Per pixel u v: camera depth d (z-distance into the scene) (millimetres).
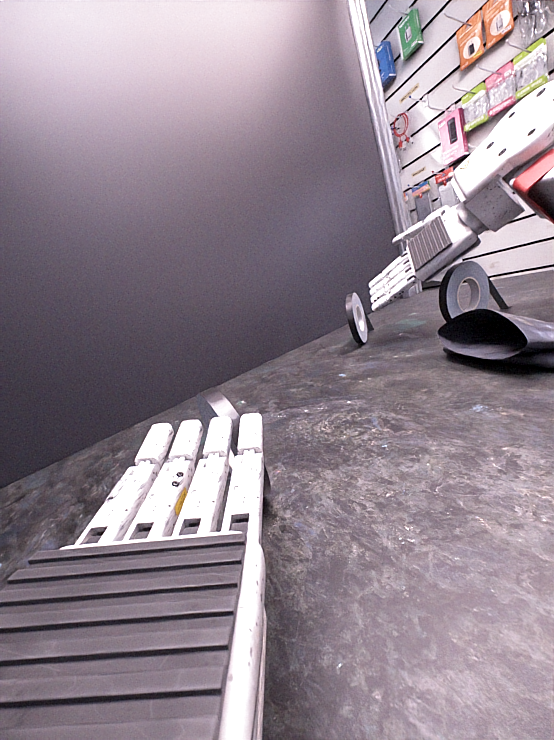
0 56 439
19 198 465
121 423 563
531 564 131
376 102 729
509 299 506
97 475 400
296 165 676
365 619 133
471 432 225
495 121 1044
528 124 281
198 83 566
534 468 176
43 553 91
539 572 127
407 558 152
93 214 511
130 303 550
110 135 511
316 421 329
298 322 720
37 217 477
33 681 55
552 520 145
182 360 603
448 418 251
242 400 489
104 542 107
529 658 105
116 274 535
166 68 539
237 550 82
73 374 520
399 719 102
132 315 554
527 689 98
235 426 194
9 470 493
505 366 300
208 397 213
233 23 584
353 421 301
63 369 513
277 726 110
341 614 138
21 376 488
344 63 707
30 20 450
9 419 486
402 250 840
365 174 768
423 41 1124
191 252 590
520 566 132
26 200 469
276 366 625
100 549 89
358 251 782
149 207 549
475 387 282
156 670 55
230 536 88
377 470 221
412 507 180
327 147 708
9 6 439
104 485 362
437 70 1125
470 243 363
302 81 662
